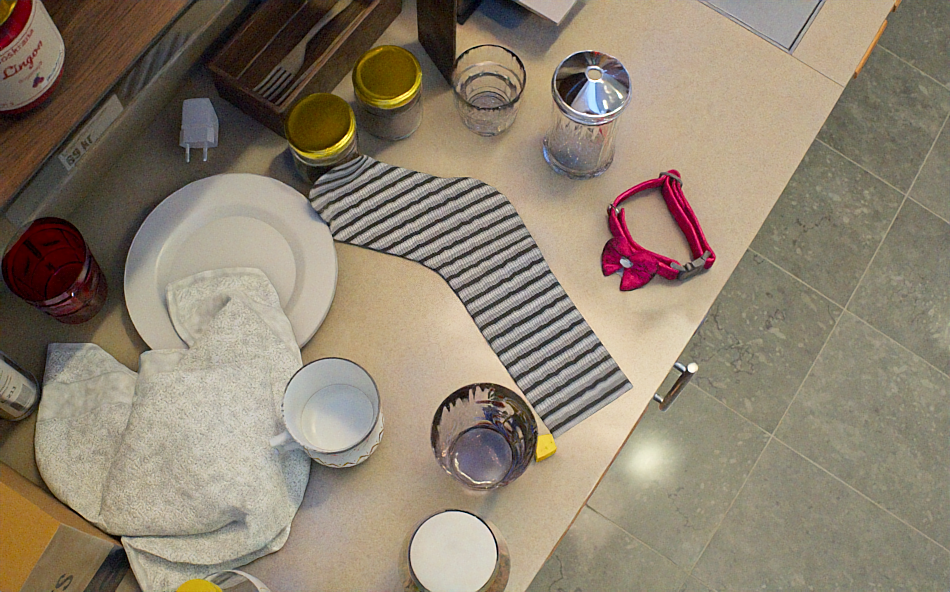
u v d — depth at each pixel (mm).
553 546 931
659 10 1144
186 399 882
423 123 1086
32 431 958
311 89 1050
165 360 945
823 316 1992
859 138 2139
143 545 881
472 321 1008
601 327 1008
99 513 896
